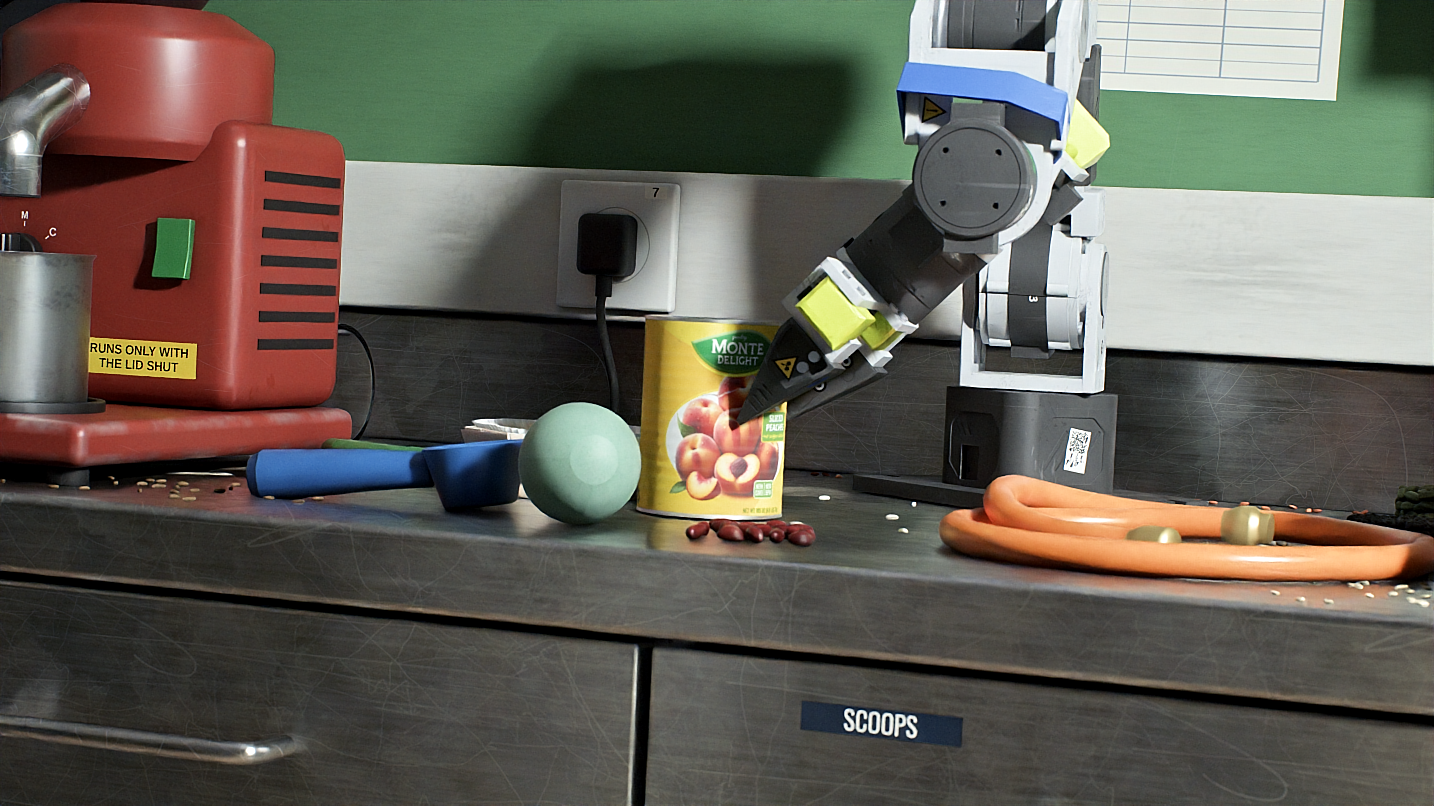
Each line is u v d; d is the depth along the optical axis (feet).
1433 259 5.697
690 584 4.320
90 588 4.755
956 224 4.626
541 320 6.591
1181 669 4.039
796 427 6.355
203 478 5.292
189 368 5.460
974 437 5.565
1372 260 5.742
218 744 4.517
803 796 4.279
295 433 5.606
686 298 6.306
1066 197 4.848
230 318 5.442
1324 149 5.977
